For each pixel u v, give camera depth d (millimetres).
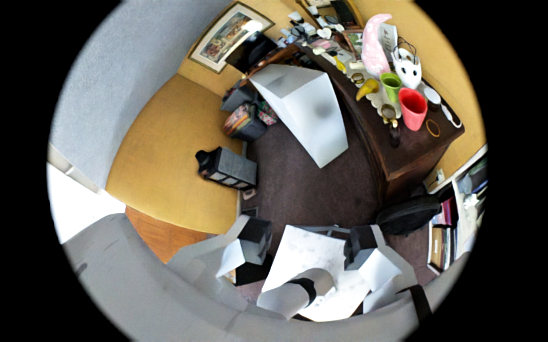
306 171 1416
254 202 1822
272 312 130
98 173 378
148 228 1581
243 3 677
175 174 1416
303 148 1552
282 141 1858
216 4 496
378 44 154
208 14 645
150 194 1073
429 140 140
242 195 2073
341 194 1052
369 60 251
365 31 144
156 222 1787
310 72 712
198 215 1470
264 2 696
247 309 126
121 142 831
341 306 190
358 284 210
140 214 1551
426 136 150
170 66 1193
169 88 1557
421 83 124
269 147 2016
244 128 2062
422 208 212
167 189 1273
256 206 1766
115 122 530
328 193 1149
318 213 1146
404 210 300
